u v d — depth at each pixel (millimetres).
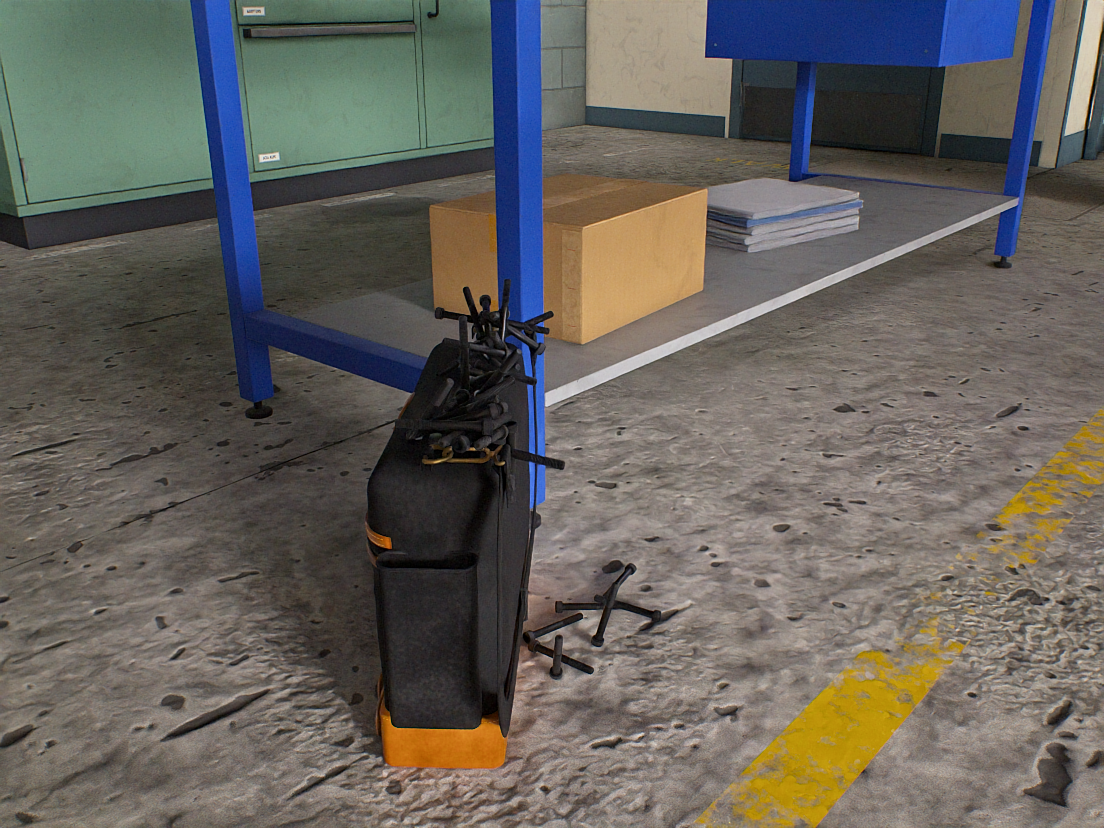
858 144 4608
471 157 4006
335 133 3437
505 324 1064
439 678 850
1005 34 2377
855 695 1013
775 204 2028
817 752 937
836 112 4630
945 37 2122
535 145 1164
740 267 1879
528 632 1094
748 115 4916
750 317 1640
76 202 2840
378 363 1423
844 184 2707
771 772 913
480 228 1504
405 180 3780
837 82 4589
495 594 881
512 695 928
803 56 2312
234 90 1510
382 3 3456
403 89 3610
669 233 1597
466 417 838
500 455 810
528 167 1164
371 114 3531
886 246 2034
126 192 2941
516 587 986
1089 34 4047
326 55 3338
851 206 2141
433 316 1595
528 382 986
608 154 4508
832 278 1835
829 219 2117
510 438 879
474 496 821
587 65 5439
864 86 4516
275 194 3374
